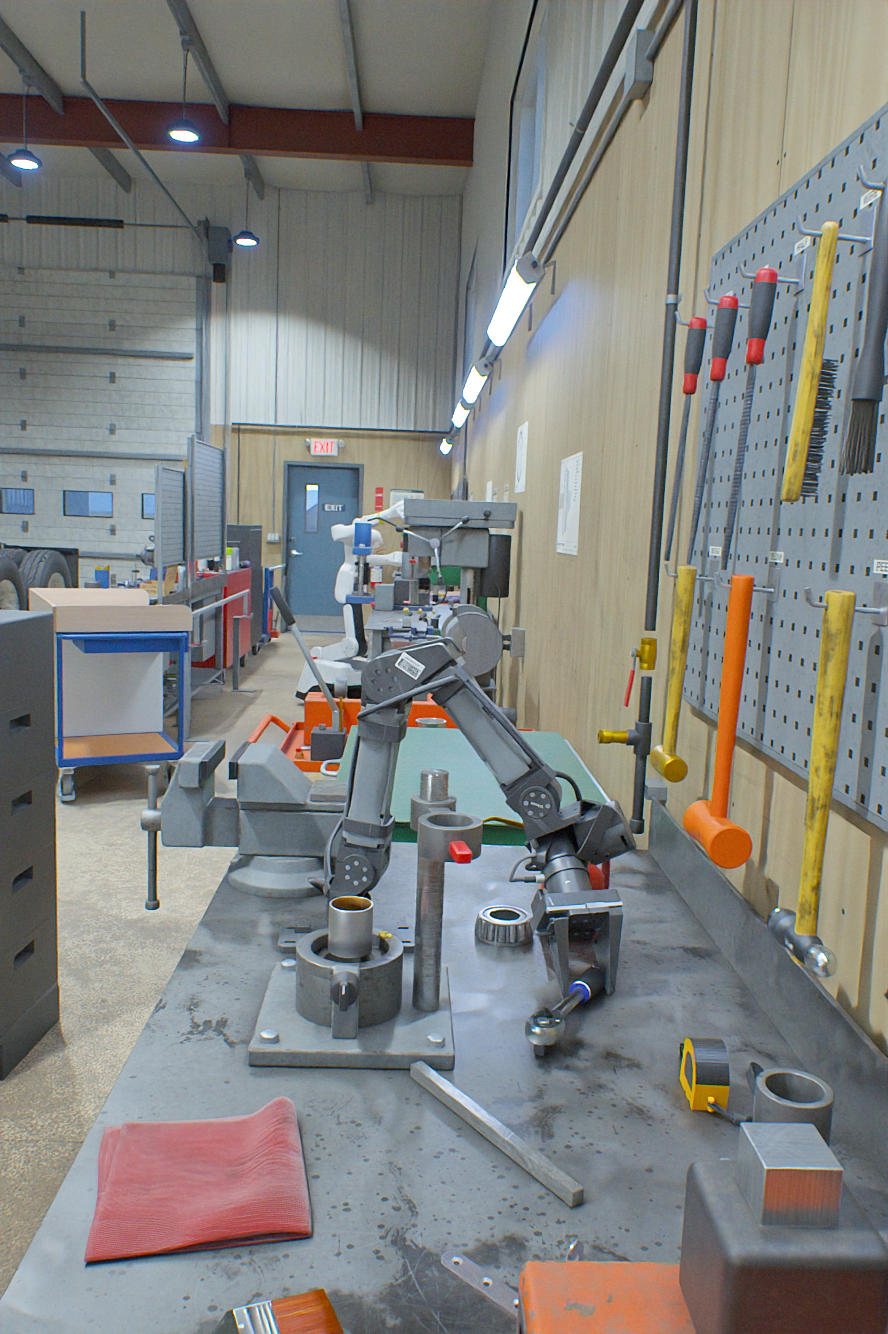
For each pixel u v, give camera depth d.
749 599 1.305
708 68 1.784
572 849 1.338
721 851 1.300
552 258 3.800
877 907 1.047
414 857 1.797
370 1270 0.804
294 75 9.259
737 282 1.515
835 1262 0.552
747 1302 0.552
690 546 1.458
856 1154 0.980
